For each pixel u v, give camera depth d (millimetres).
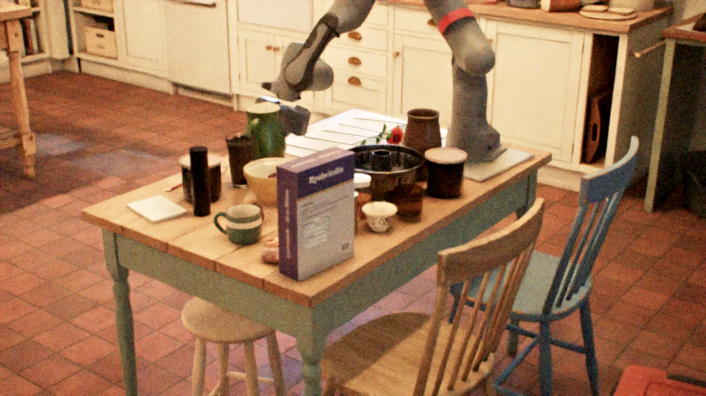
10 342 3236
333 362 2294
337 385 2222
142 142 5348
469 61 2644
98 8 6552
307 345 2126
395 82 5094
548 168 4725
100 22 6928
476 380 2228
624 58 4251
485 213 2720
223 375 2743
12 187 4650
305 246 2061
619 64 4275
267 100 2849
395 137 2925
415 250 2421
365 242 2280
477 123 2788
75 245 4003
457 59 2696
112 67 6671
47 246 3990
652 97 4712
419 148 2632
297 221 2019
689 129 4697
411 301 3549
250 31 5653
